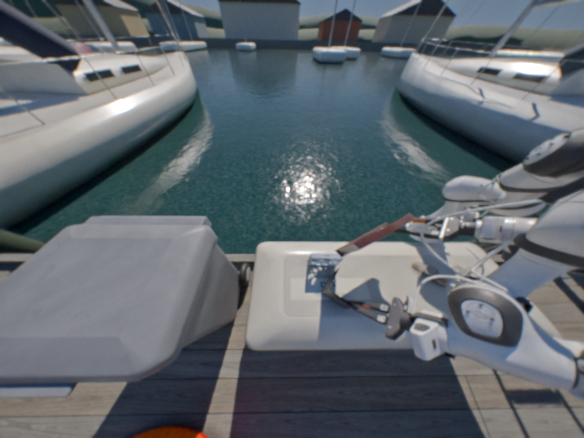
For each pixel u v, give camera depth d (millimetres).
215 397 839
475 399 851
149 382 872
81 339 337
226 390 857
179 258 471
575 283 1281
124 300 387
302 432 769
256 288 690
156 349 341
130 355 326
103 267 441
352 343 571
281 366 924
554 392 874
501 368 272
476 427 789
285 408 819
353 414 810
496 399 853
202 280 513
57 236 518
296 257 747
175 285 422
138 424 777
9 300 383
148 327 358
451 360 955
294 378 892
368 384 881
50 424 772
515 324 265
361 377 899
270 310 604
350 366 929
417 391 867
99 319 360
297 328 569
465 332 303
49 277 421
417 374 912
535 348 254
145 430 765
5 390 309
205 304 579
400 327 395
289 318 584
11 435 749
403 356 963
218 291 709
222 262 745
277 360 941
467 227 442
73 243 490
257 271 745
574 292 1233
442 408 828
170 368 910
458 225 461
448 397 854
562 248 263
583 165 265
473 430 783
